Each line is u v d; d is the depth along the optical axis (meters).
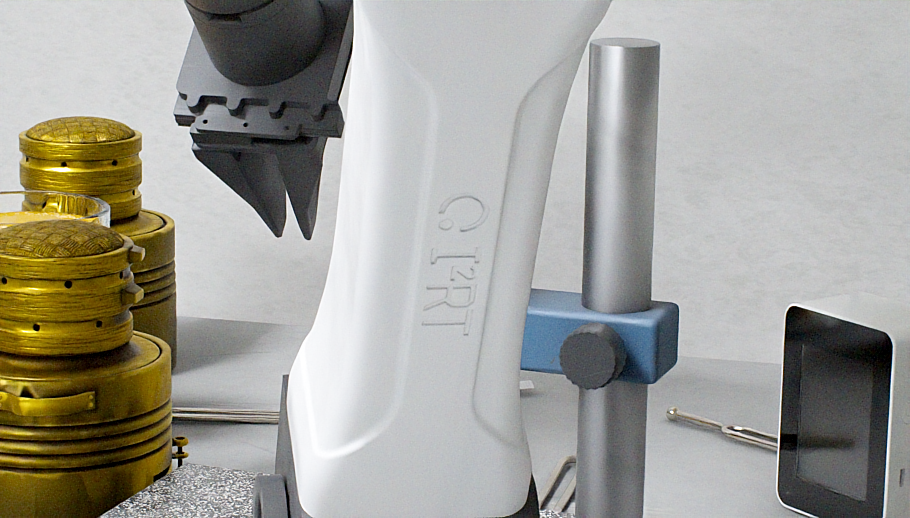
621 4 1.478
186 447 1.215
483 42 0.586
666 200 1.495
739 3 1.461
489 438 0.679
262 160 1.188
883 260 1.471
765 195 1.480
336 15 1.154
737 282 1.495
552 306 0.882
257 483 0.735
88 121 1.328
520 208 0.626
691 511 1.132
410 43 0.583
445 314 0.645
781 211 1.480
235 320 1.467
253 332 1.440
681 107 1.481
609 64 0.856
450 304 0.643
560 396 1.318
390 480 0.685
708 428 1.258
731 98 1.473
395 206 0.620
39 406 1.021
